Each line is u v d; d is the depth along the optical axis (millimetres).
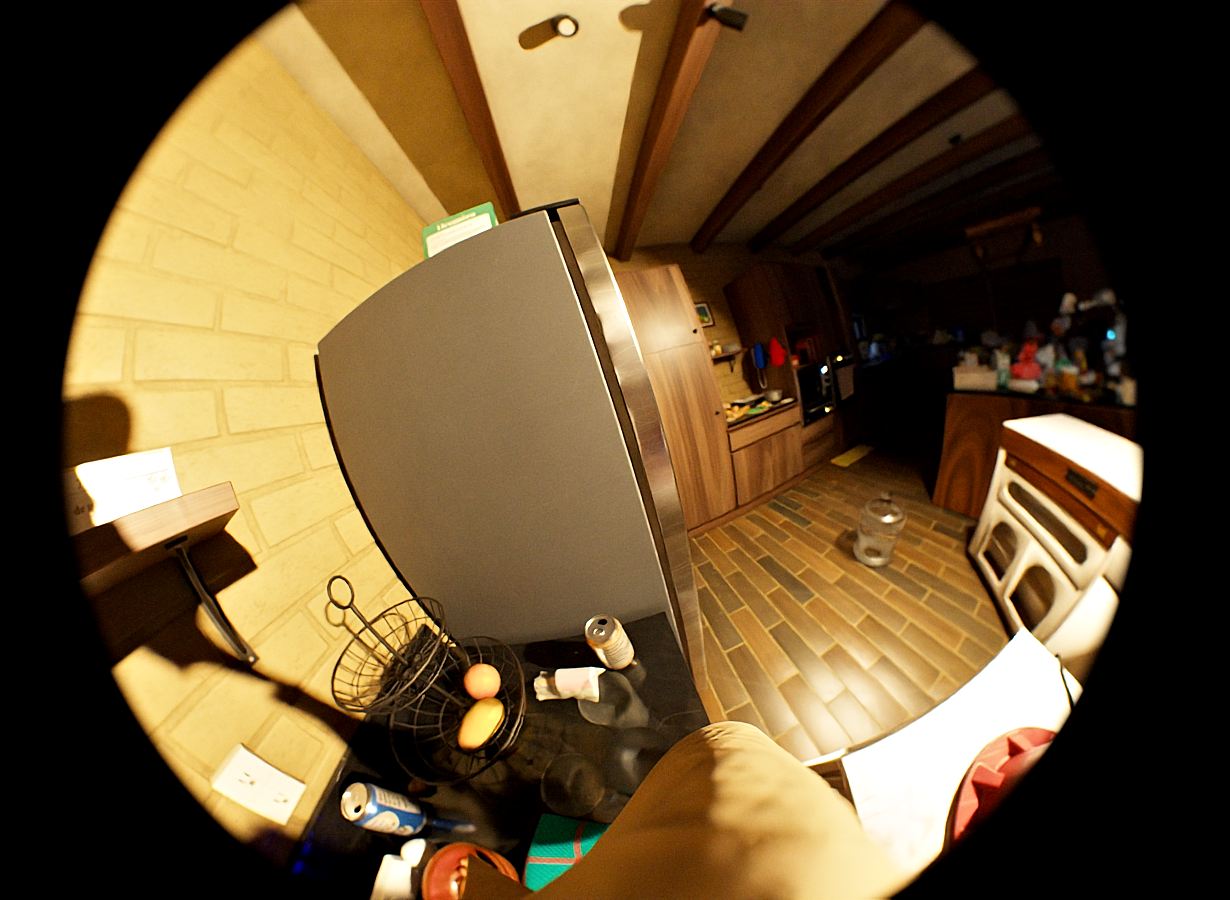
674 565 405
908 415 1635
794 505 1580
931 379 1635
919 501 745
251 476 117
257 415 137
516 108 328
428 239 341
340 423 295
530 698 257
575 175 840
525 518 361
